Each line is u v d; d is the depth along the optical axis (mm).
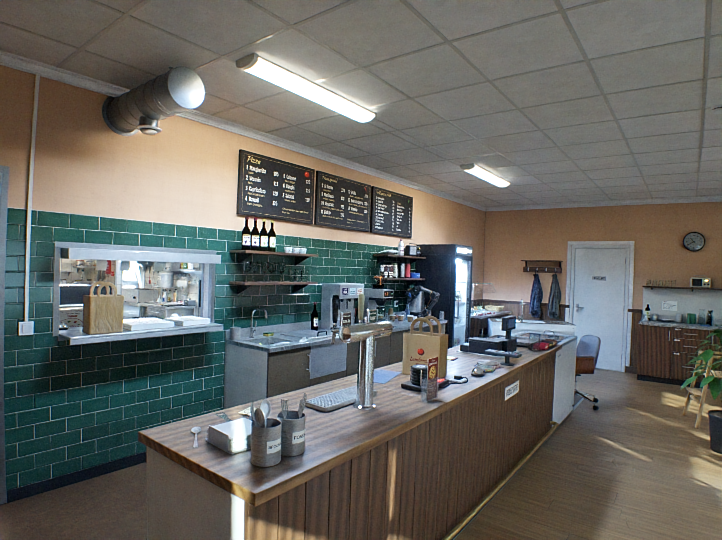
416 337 2761
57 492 2850
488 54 2526
